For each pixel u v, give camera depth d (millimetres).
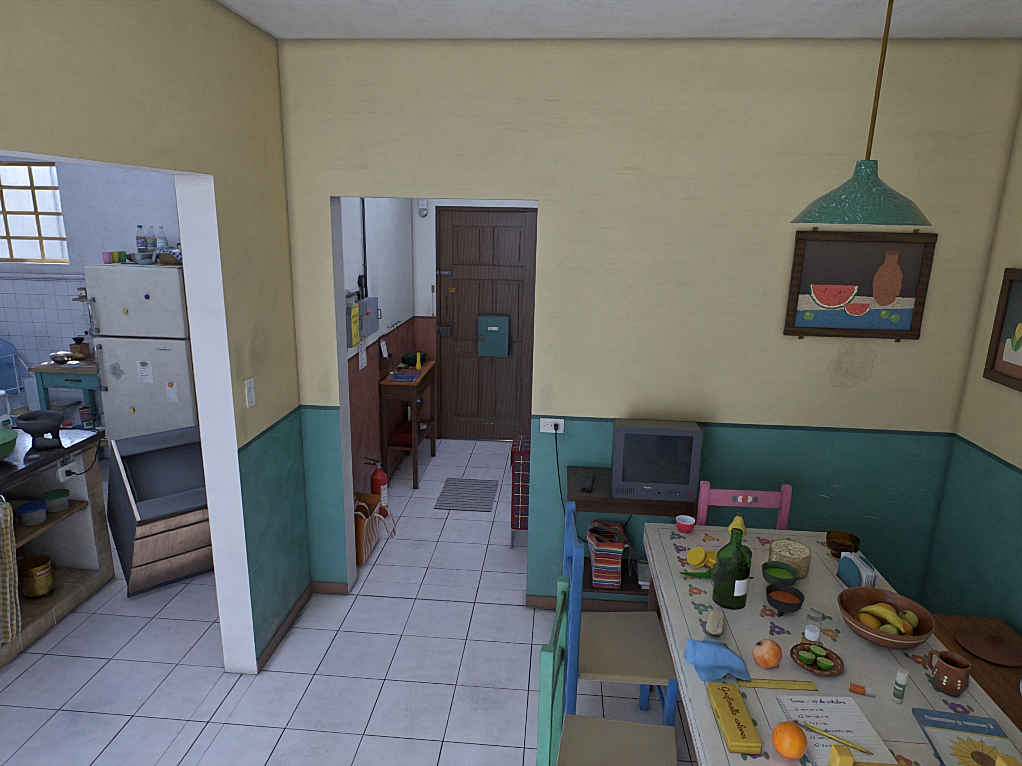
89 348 5097
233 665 2873
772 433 3077
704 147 2794
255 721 2610
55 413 3296
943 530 3060
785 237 2856
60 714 2626
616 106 2782
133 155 1915
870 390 2989
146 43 1954
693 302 2958
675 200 2856
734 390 3042
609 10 2346
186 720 2610
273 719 2622
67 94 1653
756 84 2717
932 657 1808
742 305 2943
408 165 2914
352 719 2631
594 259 2947
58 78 1622
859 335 2912
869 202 1617
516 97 2807
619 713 2690
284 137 2929
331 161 2937
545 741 1685
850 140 2740
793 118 2737
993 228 2777
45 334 5099
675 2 2245
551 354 3072
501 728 2600
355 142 2908
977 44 2615
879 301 2880
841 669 1811
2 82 1462
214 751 2462
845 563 2263
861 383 2985
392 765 2415
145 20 1945
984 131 2689
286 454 3097
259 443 2809
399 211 5057
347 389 3338
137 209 4801
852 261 2848
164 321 4234
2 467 2880
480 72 2794
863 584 2173
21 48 1509
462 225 5465
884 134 2723
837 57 2667
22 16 1508
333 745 2500
